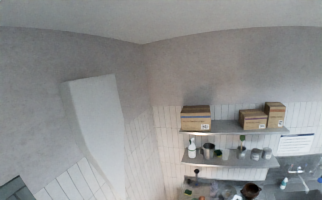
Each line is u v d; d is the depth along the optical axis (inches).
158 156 63.65
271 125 33.38
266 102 36.27
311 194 31.91
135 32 33.23
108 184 30.10
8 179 11.17
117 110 30.34
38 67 17.01
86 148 22.59
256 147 43.94
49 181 17.05
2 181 10.33
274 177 42.85
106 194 29.34
